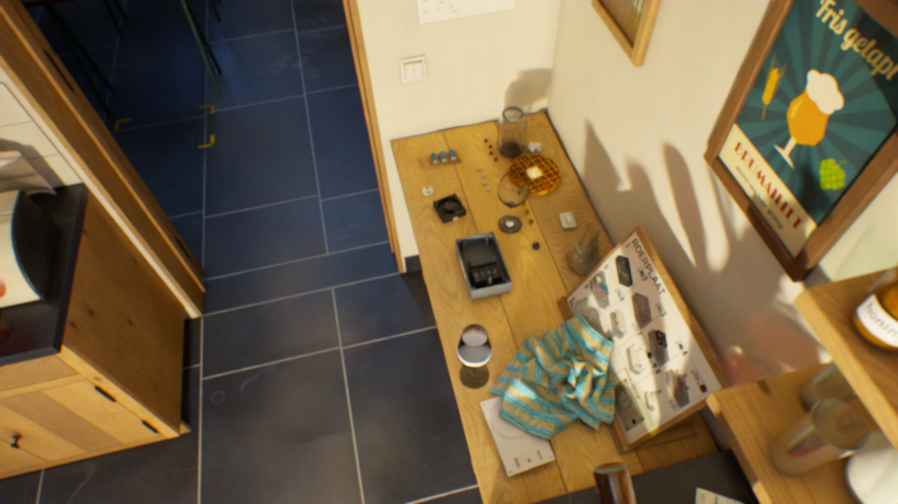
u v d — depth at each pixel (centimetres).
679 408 124.8
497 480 134.2
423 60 179.6
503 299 163.2
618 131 155.7
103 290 183.4
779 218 99.0
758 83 97.0
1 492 217.0
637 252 139.3
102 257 187.4
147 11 410.1
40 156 173.8
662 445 137.9
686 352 124.5
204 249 282.4
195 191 305.5
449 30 174.4
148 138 331.1
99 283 181.9
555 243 174.3
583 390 138.4
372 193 301.1
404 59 177.9
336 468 218.7
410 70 181.1
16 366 158.1
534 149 195.5
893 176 76.6
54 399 176.2
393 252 278.1
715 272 124.1
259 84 357.5
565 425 140.6
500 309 161.3
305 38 385.1
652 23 126.2
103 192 191.1
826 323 60.9
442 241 176.0
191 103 348.5
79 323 165.6
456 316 160.4
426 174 192.8
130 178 212.6
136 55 379.1
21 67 156.4
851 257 87.1
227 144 326.3
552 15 178.9
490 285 160.8
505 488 133.1
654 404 130.8
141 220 214.4
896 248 79.1
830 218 86.6
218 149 324.1
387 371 241.6
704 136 117.5
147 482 217.6
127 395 184.8
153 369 207.2
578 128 183.4
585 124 177.1
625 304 141.1
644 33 128.0
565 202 183.8
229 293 266.8
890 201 78.5
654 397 130.9
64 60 378.1
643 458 136.2
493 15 173.9
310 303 262.4
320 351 248.1
